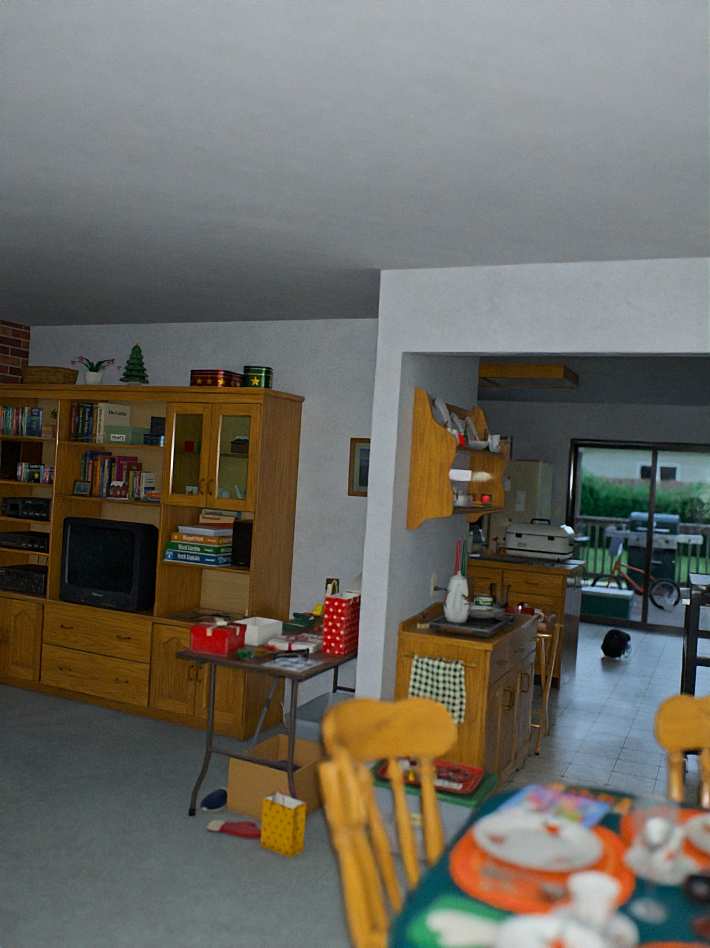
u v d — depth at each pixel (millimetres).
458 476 4443
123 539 4986
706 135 2043
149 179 2642
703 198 2493
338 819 1628
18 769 3998
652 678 6753
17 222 3228
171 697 4818
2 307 5222
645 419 8938
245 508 4634
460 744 3648
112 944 2602
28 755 4193
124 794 3793
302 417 5046
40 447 5693
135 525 4945
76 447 5399
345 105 2015
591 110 1952
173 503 4833
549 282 3375
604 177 2380
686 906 1570
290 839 3282
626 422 9018
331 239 3225
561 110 1964
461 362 4424
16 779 3873
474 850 1760
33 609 5260
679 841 1677
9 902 2801
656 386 7256
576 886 1476
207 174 2566
